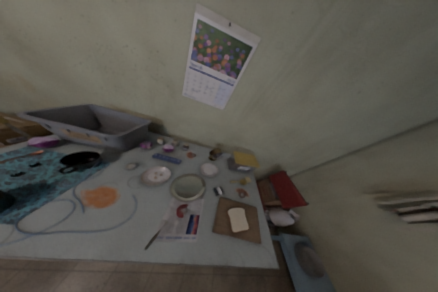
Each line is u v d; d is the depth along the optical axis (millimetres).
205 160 771
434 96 519
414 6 335
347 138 766
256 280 770
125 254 302
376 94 534
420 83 484
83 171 441
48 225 298
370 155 774
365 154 800
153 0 370
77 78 600
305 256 717
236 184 678
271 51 444
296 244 761
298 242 786
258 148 939
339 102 579
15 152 415
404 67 447
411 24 362
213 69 509
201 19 391
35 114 421
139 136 639
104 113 628
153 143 732
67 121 521
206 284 678
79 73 579
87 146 542
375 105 575
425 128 625
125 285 581
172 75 547
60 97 707
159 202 442
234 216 478
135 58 504
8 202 287
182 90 602
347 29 382
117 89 630
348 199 774
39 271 534
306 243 800
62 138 506
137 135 613
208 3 365
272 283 786
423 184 557
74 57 522
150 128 861
